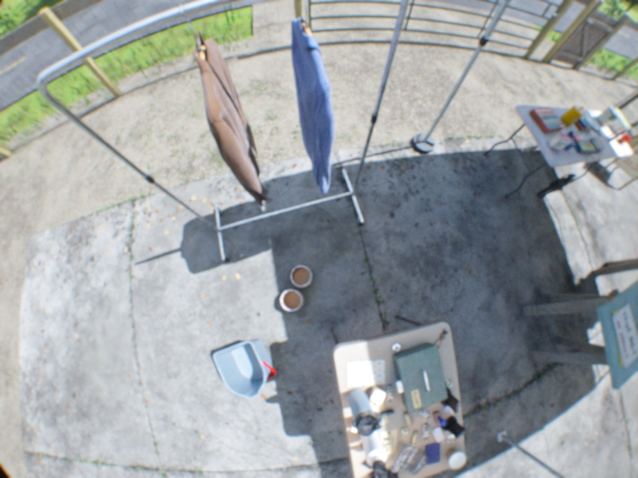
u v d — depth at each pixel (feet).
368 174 6.308
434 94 7.496
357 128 6.806
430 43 8.766
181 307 5.145
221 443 4.156
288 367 4.836
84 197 6.033
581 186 6.614
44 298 4.897
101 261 5.389
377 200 6.081
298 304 5.253
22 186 6.211
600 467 3.480
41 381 4.082
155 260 5.472
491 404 4.491
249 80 7.508
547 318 5.124
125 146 6.655
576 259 5.679
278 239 5.722
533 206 6.209
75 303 4.951
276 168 6.315
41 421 3.685
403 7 1.545
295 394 4.645
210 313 5.140
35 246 5.415
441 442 2.428
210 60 1.727
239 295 5.297
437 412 2.525
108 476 3.480
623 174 7.077
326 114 1.881
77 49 4.897
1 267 5.082
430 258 5.646
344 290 5.392
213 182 6.173
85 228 5.684
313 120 2.348
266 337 5.029
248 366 4.793
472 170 6.494
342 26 8.912
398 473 2.295
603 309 2.738
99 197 6.032
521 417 4.290
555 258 5.682
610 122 4.296
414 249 5.709
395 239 5.777
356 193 6.127
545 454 3.857
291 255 5.613
